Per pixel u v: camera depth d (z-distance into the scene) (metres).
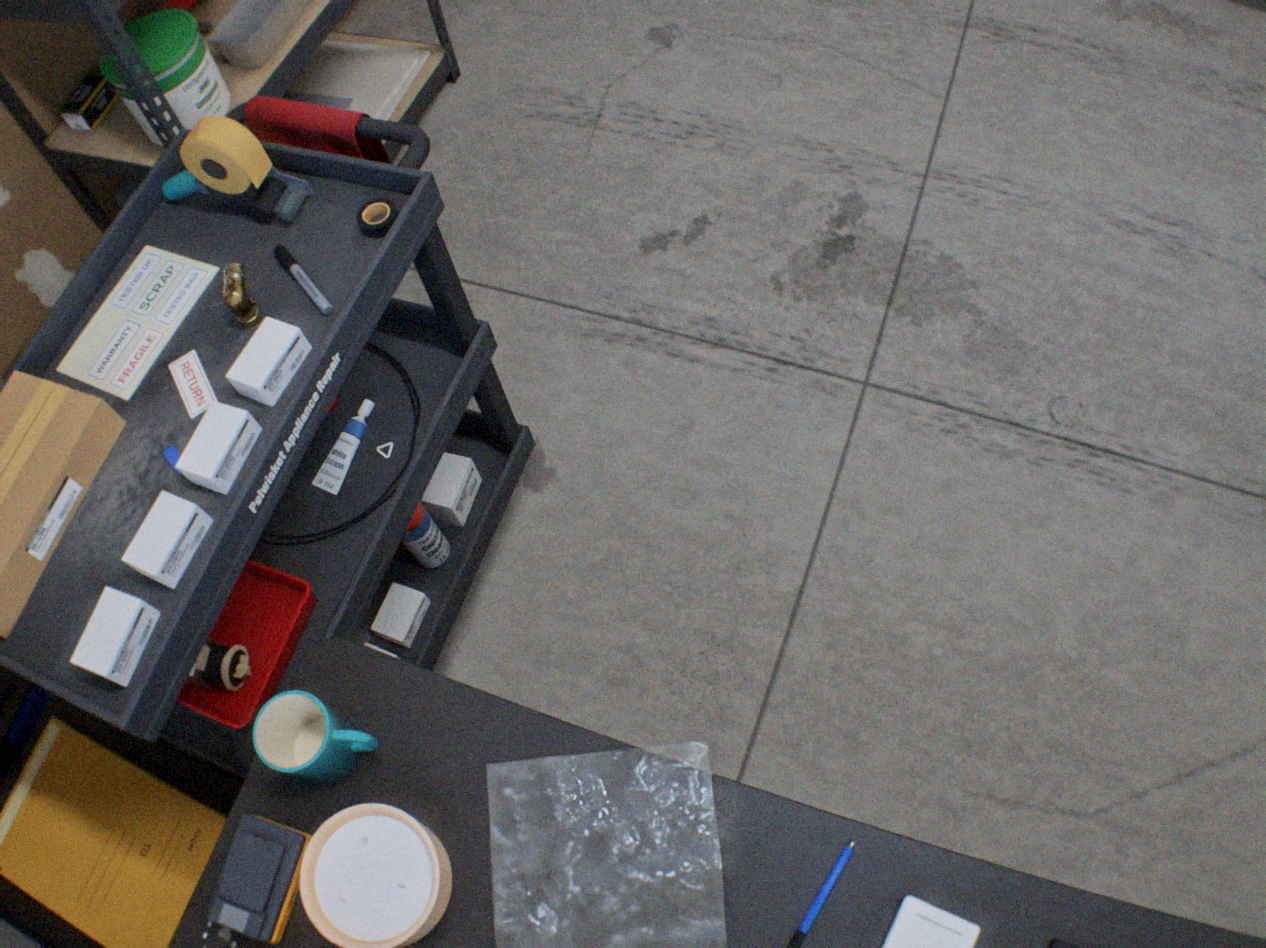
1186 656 1.684
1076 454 1.886
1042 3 2.493
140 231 1.300
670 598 1.836
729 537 1.879
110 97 1.860
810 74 2.423
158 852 1.347
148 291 1.243
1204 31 2.409
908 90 2.371
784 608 1.806
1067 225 2.140
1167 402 1.917
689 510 1.912
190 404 1.153
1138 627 1.718
